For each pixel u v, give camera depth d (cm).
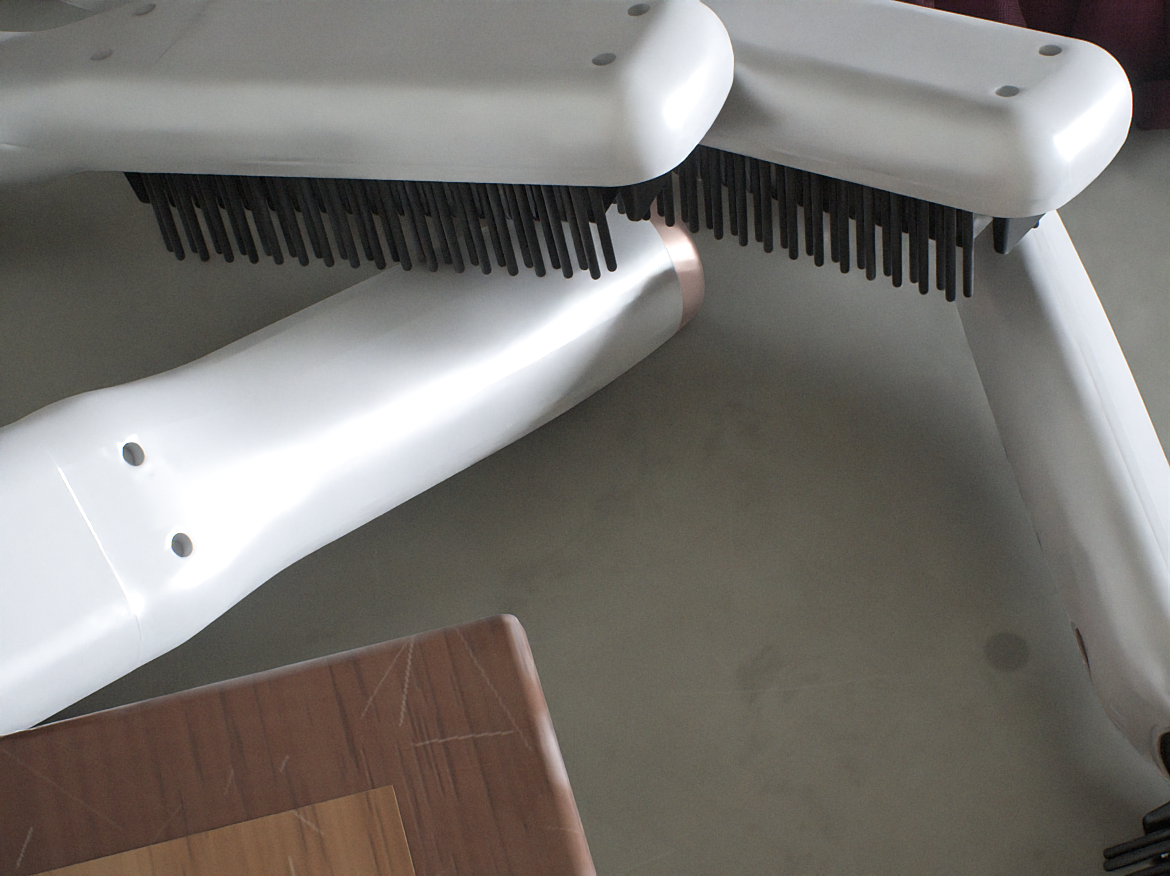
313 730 36.1
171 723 36.2
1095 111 46.6
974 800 48.2
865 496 51.9
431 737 36.0
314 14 49.4
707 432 52.8
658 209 51.4
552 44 46.7
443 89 46.5
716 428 52.8
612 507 51.8
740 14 49.5
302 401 46.7
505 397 49.5
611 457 52.5
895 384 53.3
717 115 48.5
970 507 51.7
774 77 47.9
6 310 54.8
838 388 53.3
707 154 50.1
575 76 45.7
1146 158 56.3
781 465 52.3
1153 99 53.8
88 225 56.0
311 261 55.3
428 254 48.9
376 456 47.4
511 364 49.5
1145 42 53.6
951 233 47.7
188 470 44.7
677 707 49.4
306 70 47.8
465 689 36.3
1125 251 55.0
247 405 46.1
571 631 50.4
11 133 50.5
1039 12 53.4
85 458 43.6
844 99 47.2
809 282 54.7
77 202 56.3
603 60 46.1
